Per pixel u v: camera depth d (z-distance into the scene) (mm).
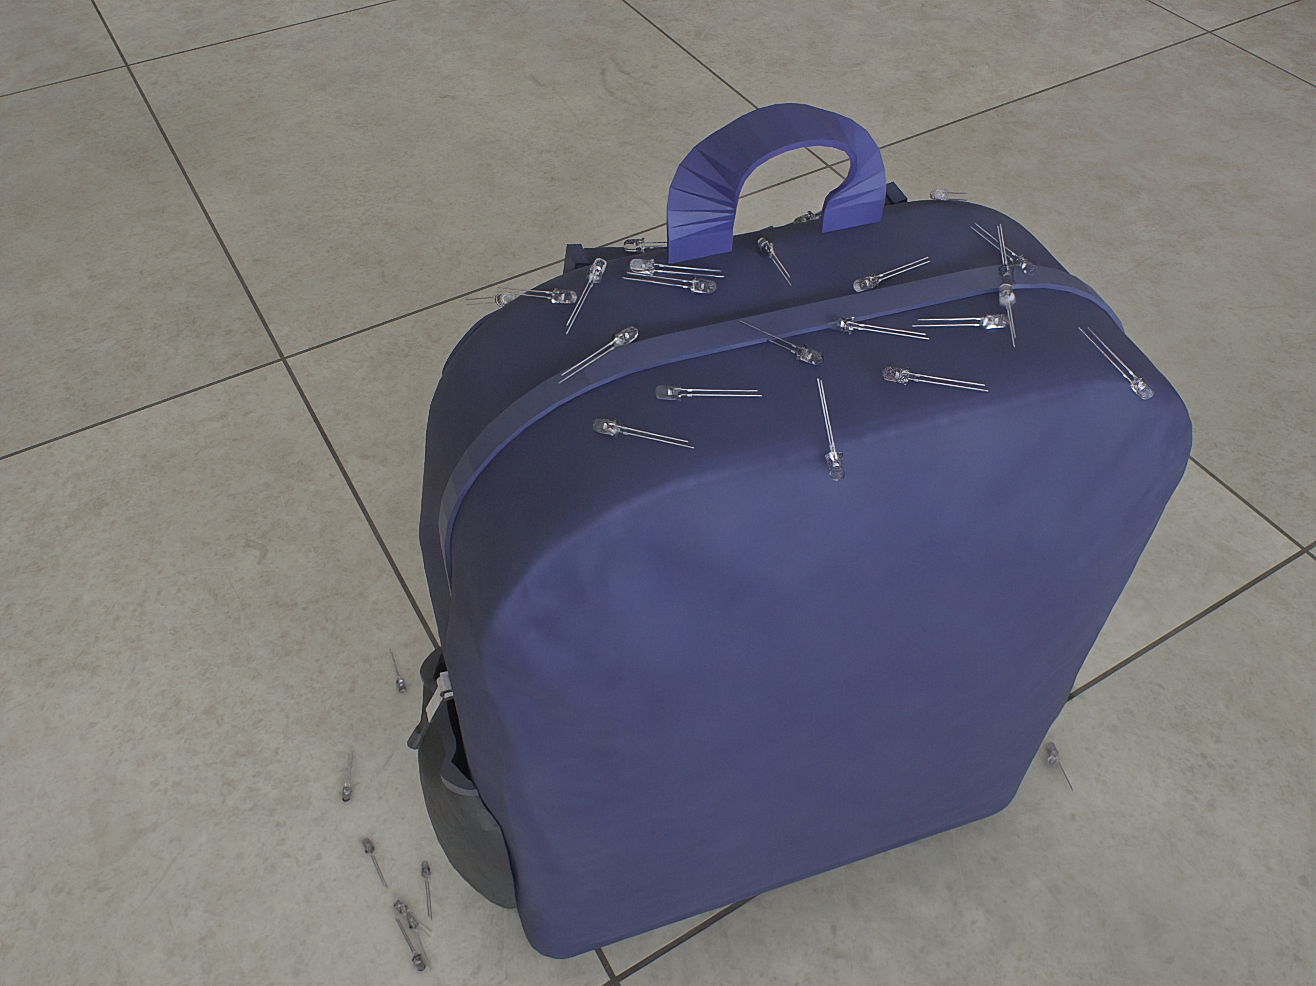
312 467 846
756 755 441
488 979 596
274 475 841
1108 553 416
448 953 605
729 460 331
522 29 1328
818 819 524
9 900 623
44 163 1127
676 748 413
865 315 371
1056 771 679
